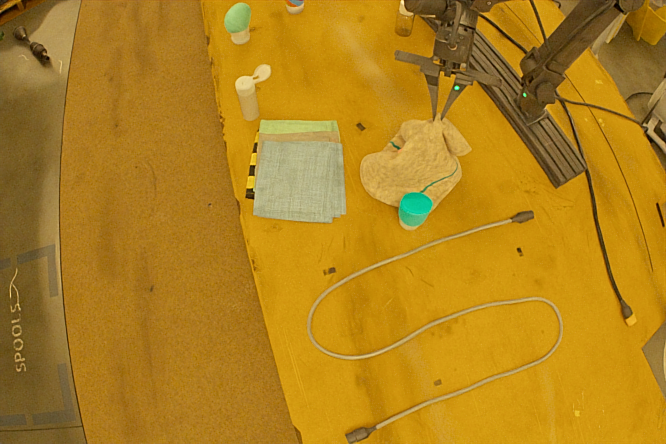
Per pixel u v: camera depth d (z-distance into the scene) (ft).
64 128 6.283
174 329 5.042
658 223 2.546
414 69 3.028
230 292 5.249
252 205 2.585
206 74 6.652
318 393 2.154
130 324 5.046
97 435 4.424
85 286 5.226
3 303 5.074
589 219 2.558
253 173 2.648
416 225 2.402
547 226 2.537
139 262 5.383
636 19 7.130
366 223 2.542
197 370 4.847
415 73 3.012
